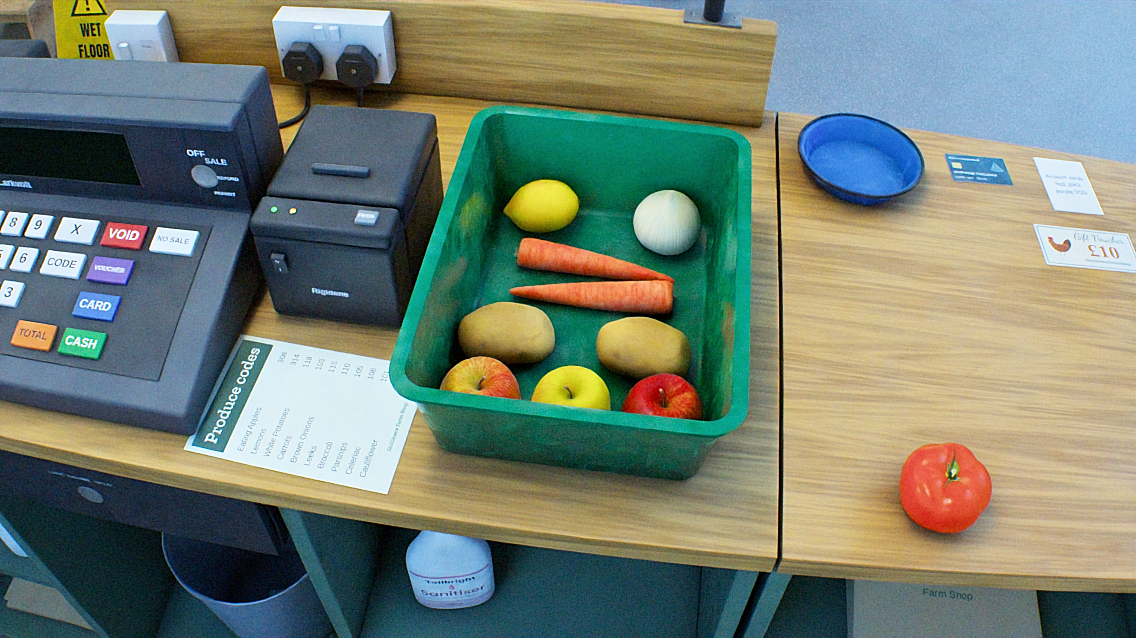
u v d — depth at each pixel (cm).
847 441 91.7
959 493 81.4
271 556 164.6
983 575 82.4
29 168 96.1
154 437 88.7
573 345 98.2
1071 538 84.3
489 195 106.9
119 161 93.9
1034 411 94.6
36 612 152.0
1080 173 121.6
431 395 79.1
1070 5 335.6
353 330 99.0
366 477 87.1
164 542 135.7
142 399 86.8
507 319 93.1
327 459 88.1
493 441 85.6
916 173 115.1
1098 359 99.5
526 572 126.3
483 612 122.1
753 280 105.8
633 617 122.4
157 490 90.1
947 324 102.4
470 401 78.8
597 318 100.8
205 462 87.2
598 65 120.0
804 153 116.5
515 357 93.3
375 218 89.8
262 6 118.3
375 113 101.3
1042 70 301.8
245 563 162.0
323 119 100.5
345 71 117.8
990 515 86.2
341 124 99.9
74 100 91.7
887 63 297.3
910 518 85.9
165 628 153.8
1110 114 287.4
